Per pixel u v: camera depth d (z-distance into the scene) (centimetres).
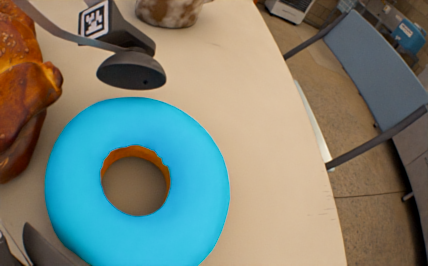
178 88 17.7
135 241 7.9
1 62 7.4
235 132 17.1
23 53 8.6
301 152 18.4
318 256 13.4
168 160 10.9
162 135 11.0
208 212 9.6
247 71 22.3
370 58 49.0
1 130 7.1
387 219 124.5
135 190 12.2
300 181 16.6
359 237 107.4
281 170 16.6
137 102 11.2
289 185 16.0
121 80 12.8
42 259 5.2
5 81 7.0
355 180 132.9
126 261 7.3
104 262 7.1
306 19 286.5
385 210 128.7
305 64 198.8
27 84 8.0
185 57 20.3
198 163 10.6
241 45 25.1
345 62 56.4
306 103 73.6
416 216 142.0
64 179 7.7
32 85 8.3
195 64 20.1
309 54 218.8
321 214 15.5
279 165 16.8
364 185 133.9
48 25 6.4
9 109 7.3
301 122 20.7
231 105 18.6
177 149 10.8
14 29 7.9
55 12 18.8
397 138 155.5
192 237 8.9
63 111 13.1
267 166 16.3
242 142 16.8
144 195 12.2
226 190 10.7
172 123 11.2
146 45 11.0
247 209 13.9
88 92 14.6
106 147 10.0
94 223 7.6
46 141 11.5
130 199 11.8
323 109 164.3
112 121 10.3
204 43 22.7
